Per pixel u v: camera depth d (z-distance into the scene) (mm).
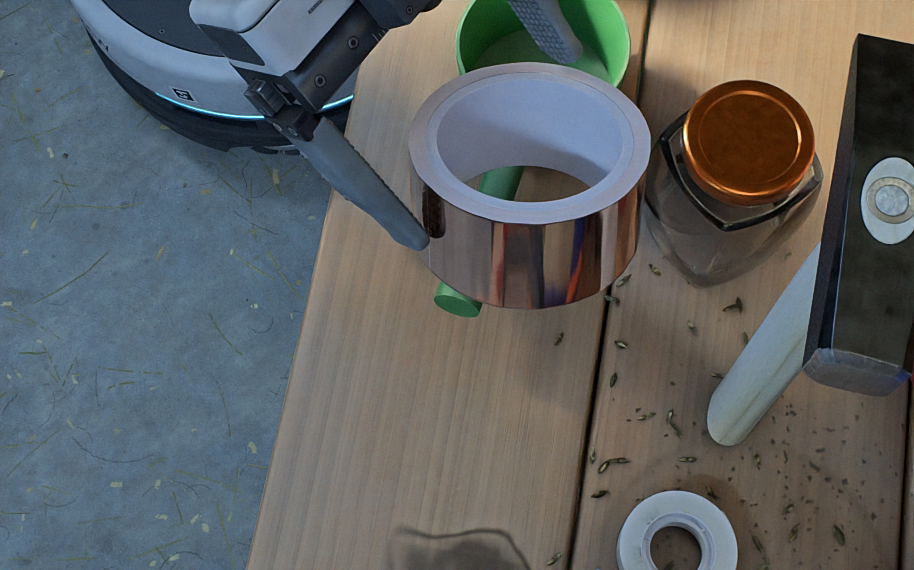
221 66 1447
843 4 721
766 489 632
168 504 1545
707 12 723
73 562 1526
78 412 1588
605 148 544
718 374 650
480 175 694
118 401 1591
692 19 722
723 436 619
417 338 664
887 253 370
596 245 503
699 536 614
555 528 629
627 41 654
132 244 1660
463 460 642
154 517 1541
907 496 631
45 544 1535
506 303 519
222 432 1573
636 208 514
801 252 673
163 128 1715
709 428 632
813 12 720
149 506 1545
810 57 711
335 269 679
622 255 523
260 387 1590
